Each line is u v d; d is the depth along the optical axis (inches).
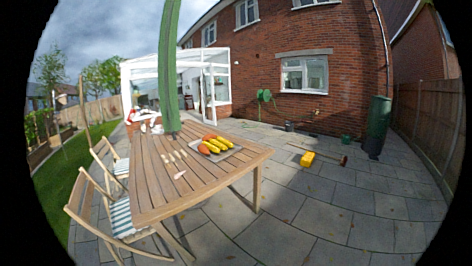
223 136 43.76
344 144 88.76
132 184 16.48
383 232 13.01
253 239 29.19
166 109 36.21
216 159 28.80
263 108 162.76
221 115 194.59
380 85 63.90
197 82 312.16
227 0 147.03
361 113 82.89
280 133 126.27
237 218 38.16
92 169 42.92
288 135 119.87
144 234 14.03
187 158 27.78
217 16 185.41
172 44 32.52
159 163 25.46
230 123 169.48
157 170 22.65
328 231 26.17
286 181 57.63
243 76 174.94
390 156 53.25
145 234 14.20
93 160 53.18
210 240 28.13
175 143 37.51
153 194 15.72
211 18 198.88
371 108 64.59
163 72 33.10
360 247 14.08
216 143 34.07
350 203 34.31
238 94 189.61
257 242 27.95
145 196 14.75
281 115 146.30
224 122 175.46
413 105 50.15
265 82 151.91
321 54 98.40
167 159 27.61
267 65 144.03
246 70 168.66
